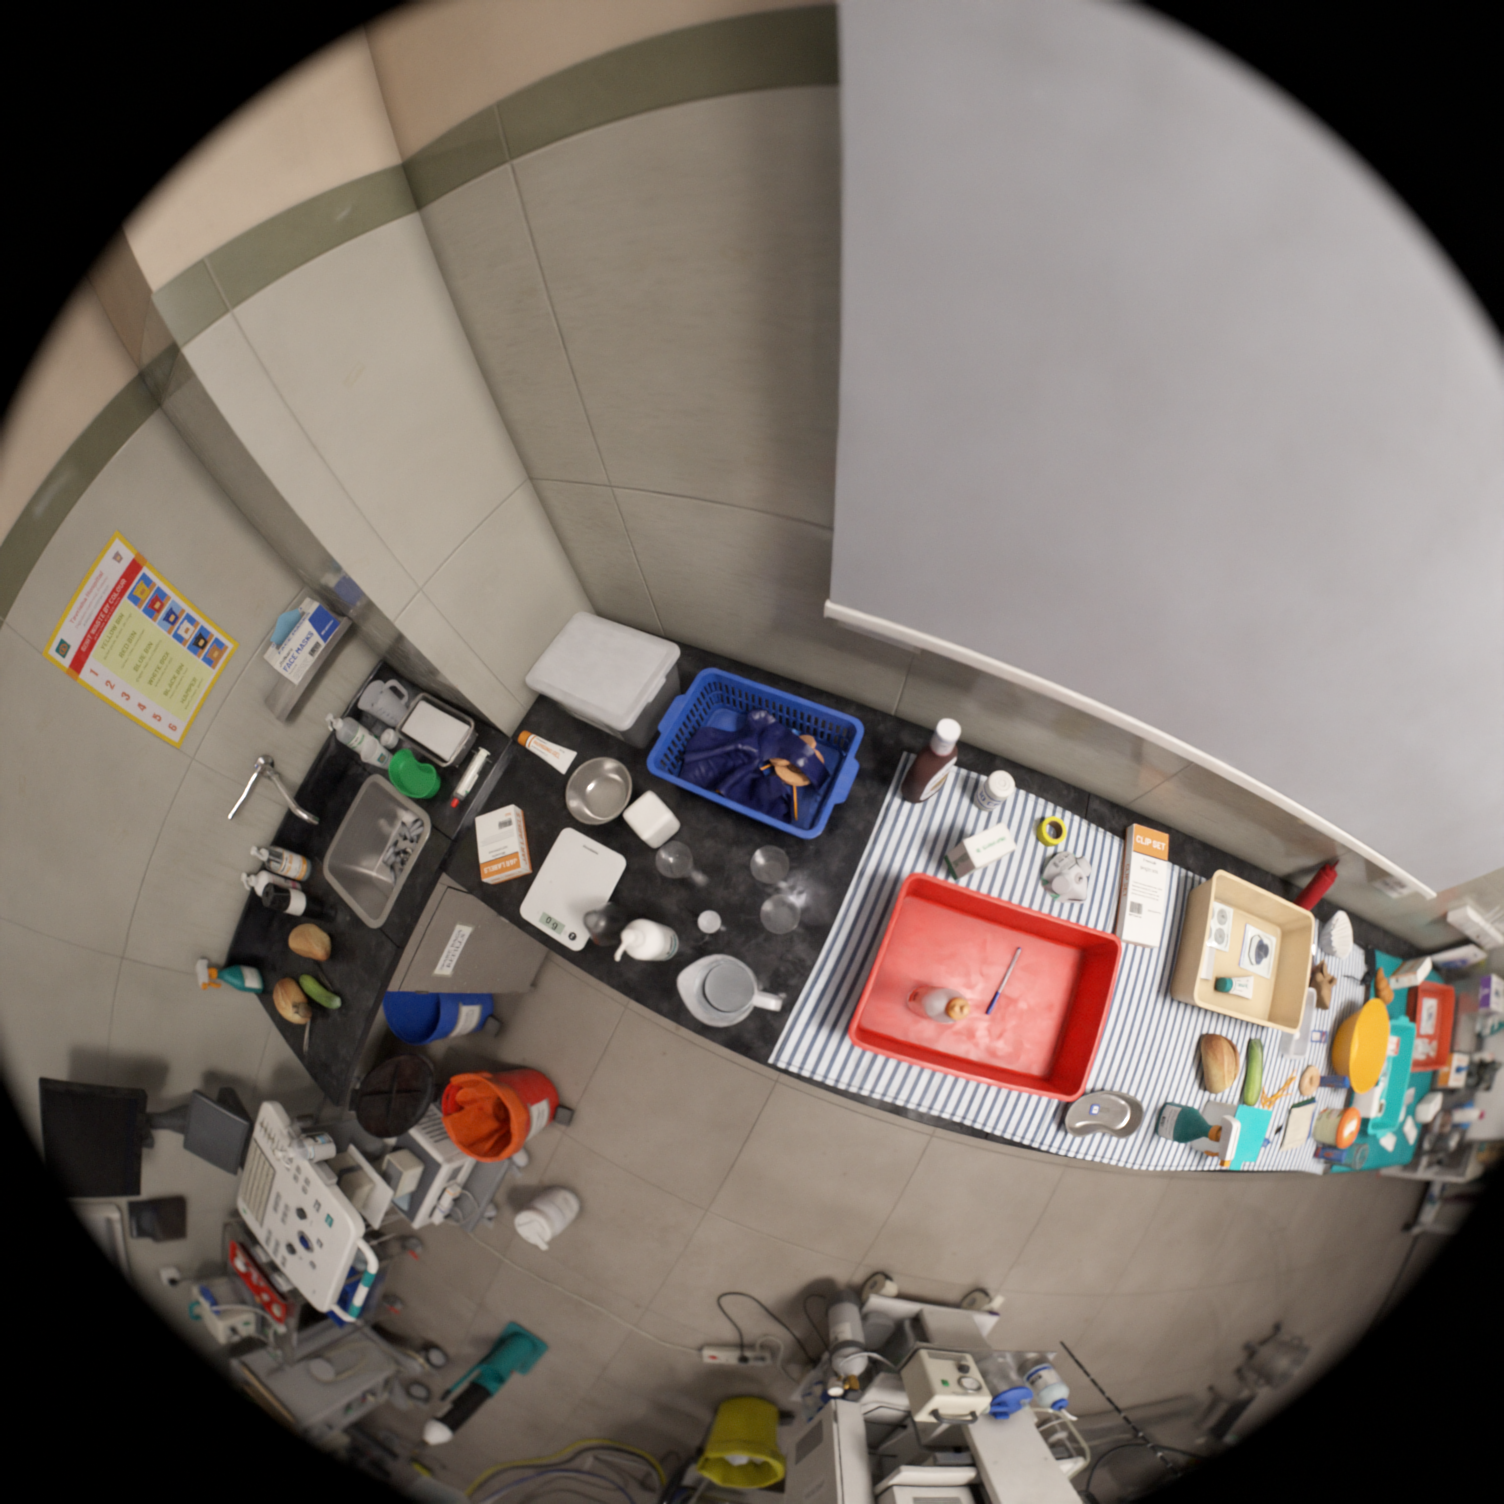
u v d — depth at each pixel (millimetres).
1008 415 372
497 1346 754
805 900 903
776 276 366
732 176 262
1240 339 178
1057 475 401
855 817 969
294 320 261
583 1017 1543
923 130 154
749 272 369
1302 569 297
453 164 227
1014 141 136
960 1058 744
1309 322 120
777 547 771
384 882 1092
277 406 317
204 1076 566
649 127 209
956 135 149
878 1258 1084
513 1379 686
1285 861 754
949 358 347
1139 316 221
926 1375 455
